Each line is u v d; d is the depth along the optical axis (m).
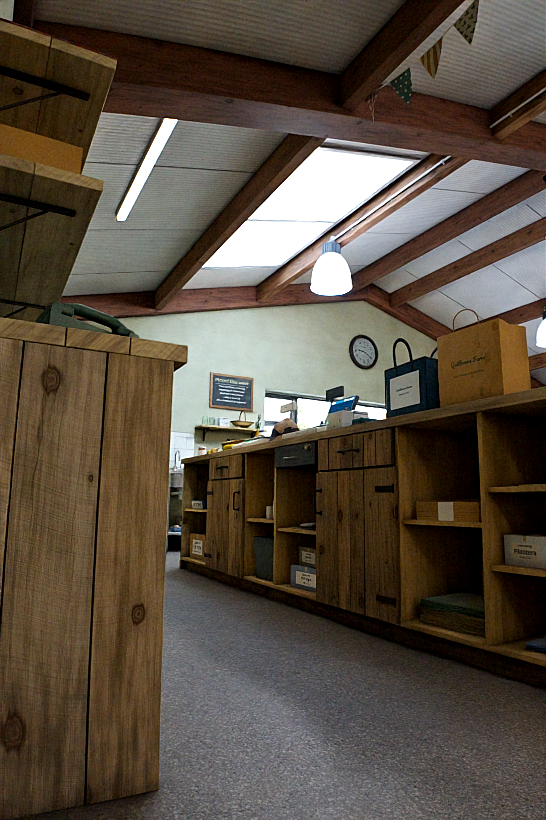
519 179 5.252
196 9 2.409
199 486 4.530
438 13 2.433
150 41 2.524
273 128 3.085
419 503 2.090
